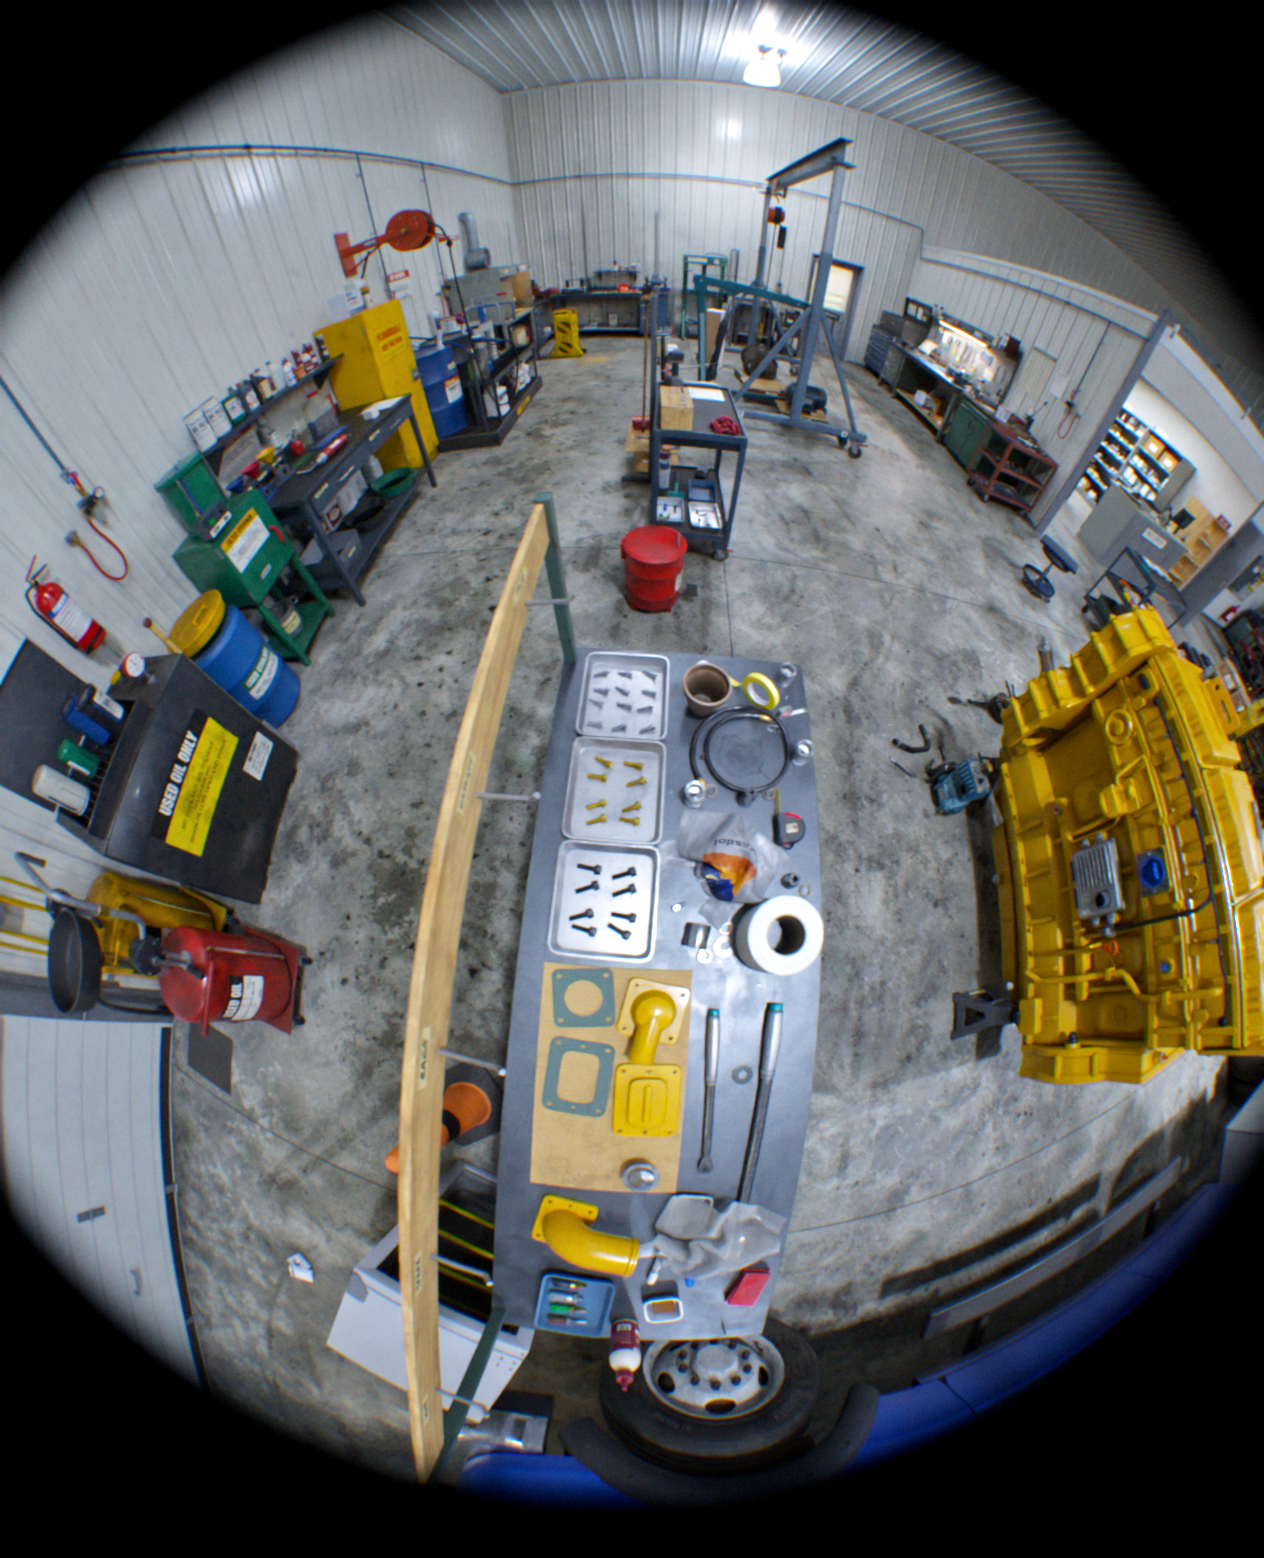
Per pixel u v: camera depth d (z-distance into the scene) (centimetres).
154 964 72.7
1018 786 135.3
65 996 44.9
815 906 85.0
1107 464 322.8
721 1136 63.3
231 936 119.3
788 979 78.3
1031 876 118.5
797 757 97.4
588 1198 57.0
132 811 92.0
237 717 149.5
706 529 235.3
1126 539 252.4
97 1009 80.9
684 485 261.8
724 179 281.9
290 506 170.6
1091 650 89.2
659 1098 66.4
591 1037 74.3
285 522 185.0
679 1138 63.4
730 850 85.5
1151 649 65.4
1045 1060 79.0
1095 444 188.0
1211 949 32.9
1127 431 265.1
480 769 54.1
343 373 209.3
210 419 123.9
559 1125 65.2
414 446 292.4
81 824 77.8
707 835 91.5
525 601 67.3
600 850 91.7
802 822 90.8
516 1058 72.4
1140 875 63.7
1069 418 205.6
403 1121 30.1
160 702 105.4
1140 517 218.8
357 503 276.4
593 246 421.9
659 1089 67.3
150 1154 71.7
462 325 283.6
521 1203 55.8
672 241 404.7
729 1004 76.8
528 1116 66.3
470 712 51.1
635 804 95.0
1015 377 257.2
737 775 99.2
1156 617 65.2
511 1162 60.9
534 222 374.9
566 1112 66.7
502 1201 55.8
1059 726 112.4
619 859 91.0
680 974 79.9
